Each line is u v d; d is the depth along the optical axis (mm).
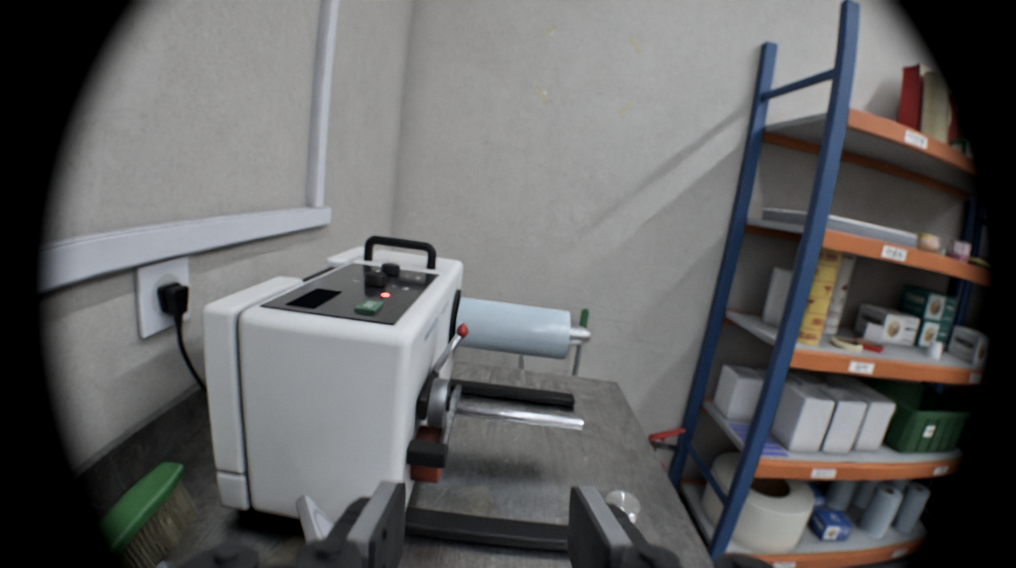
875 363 1136
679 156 1438
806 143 1390
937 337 1382
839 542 1384
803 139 1371
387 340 364
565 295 1548
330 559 75
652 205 1476
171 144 448
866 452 1314
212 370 370
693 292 1547
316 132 794
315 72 769
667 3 1323
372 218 1255
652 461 639
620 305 1557
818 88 1379
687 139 1425
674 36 1348
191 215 504
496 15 1335
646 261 1520
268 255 710
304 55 721
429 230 1493
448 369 727
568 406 779
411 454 408
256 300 398
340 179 980
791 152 1431
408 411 396
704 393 1599
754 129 1380
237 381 376
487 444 627
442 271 645
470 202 1472
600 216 1484
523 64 1371
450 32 1346
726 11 1326
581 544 108
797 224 1203
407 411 391
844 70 954
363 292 465
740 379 1431
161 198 447
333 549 76
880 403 1280
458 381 785
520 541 441
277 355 366
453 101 1397
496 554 431
